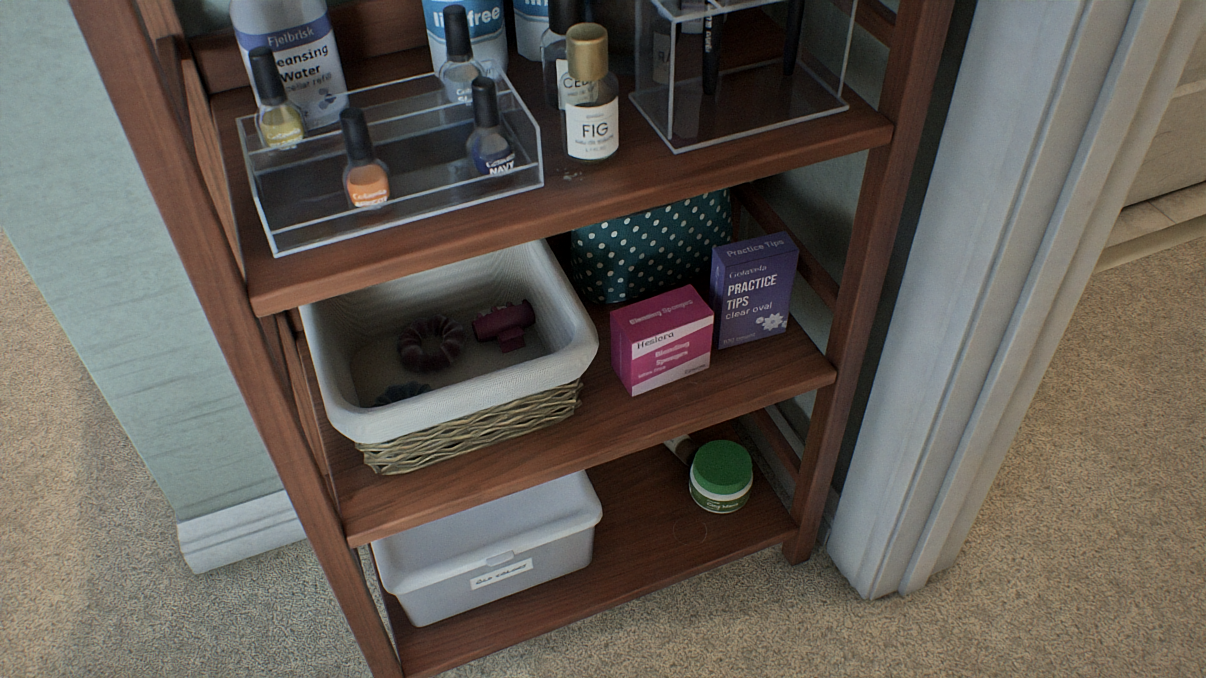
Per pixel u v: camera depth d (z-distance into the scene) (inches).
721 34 27.21
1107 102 25.21
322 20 26.36
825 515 45.82
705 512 44.50
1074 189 27.34
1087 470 49.84
